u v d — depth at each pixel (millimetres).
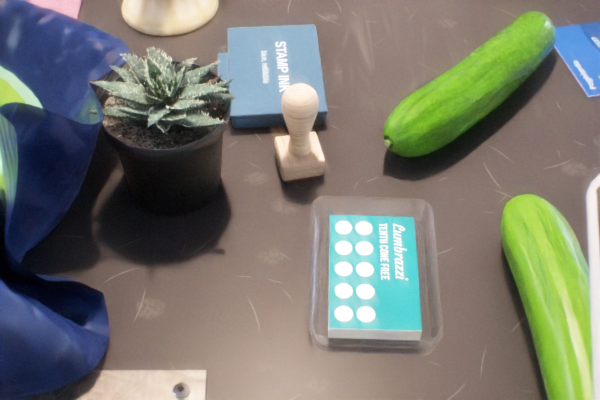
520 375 487
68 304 510
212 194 570
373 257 525
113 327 506
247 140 612
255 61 647
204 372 485
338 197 577
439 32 698
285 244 550
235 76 635
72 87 584
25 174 508
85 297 509
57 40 581
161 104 525
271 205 571
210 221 562
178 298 521
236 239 552
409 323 493
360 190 581
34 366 451
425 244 551
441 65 670
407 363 492
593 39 694
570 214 568
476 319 513
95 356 477
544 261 490
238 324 509
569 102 643
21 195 515
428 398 477
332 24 703
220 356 494
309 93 542
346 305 501
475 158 602
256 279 531
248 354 495
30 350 445
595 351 276
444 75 600
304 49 657
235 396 477
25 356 445
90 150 512
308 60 648
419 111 573
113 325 507
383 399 477
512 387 482
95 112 508
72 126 491
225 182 585
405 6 721
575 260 490
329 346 499
